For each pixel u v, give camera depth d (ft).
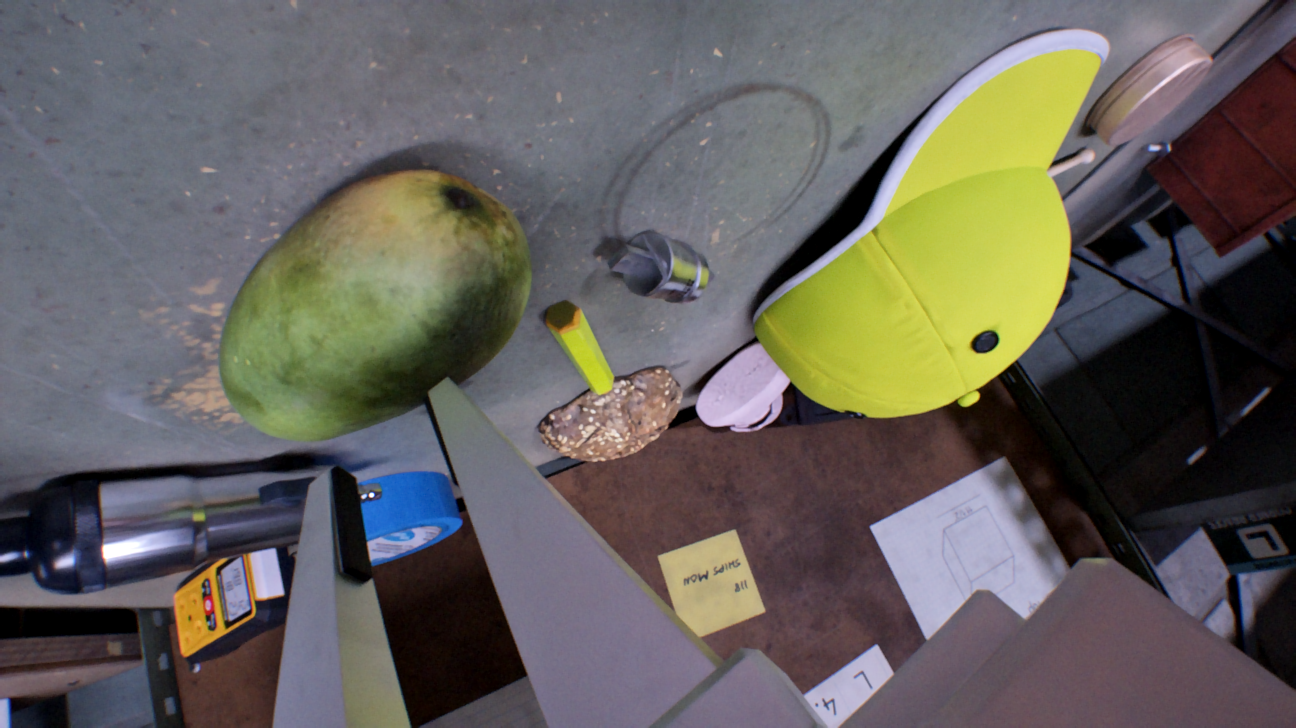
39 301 0.395
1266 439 1.602
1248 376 2.173
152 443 0.649
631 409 1.217
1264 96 1.174
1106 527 1.659
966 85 0.695
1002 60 0.668
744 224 0.829
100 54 0.276
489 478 0.292
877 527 1.617
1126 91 0.890
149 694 1.129
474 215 0.387
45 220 0.342
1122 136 0.996
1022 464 1.766
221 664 1.260
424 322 0.390
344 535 0.319
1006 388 1.899
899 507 1.654
